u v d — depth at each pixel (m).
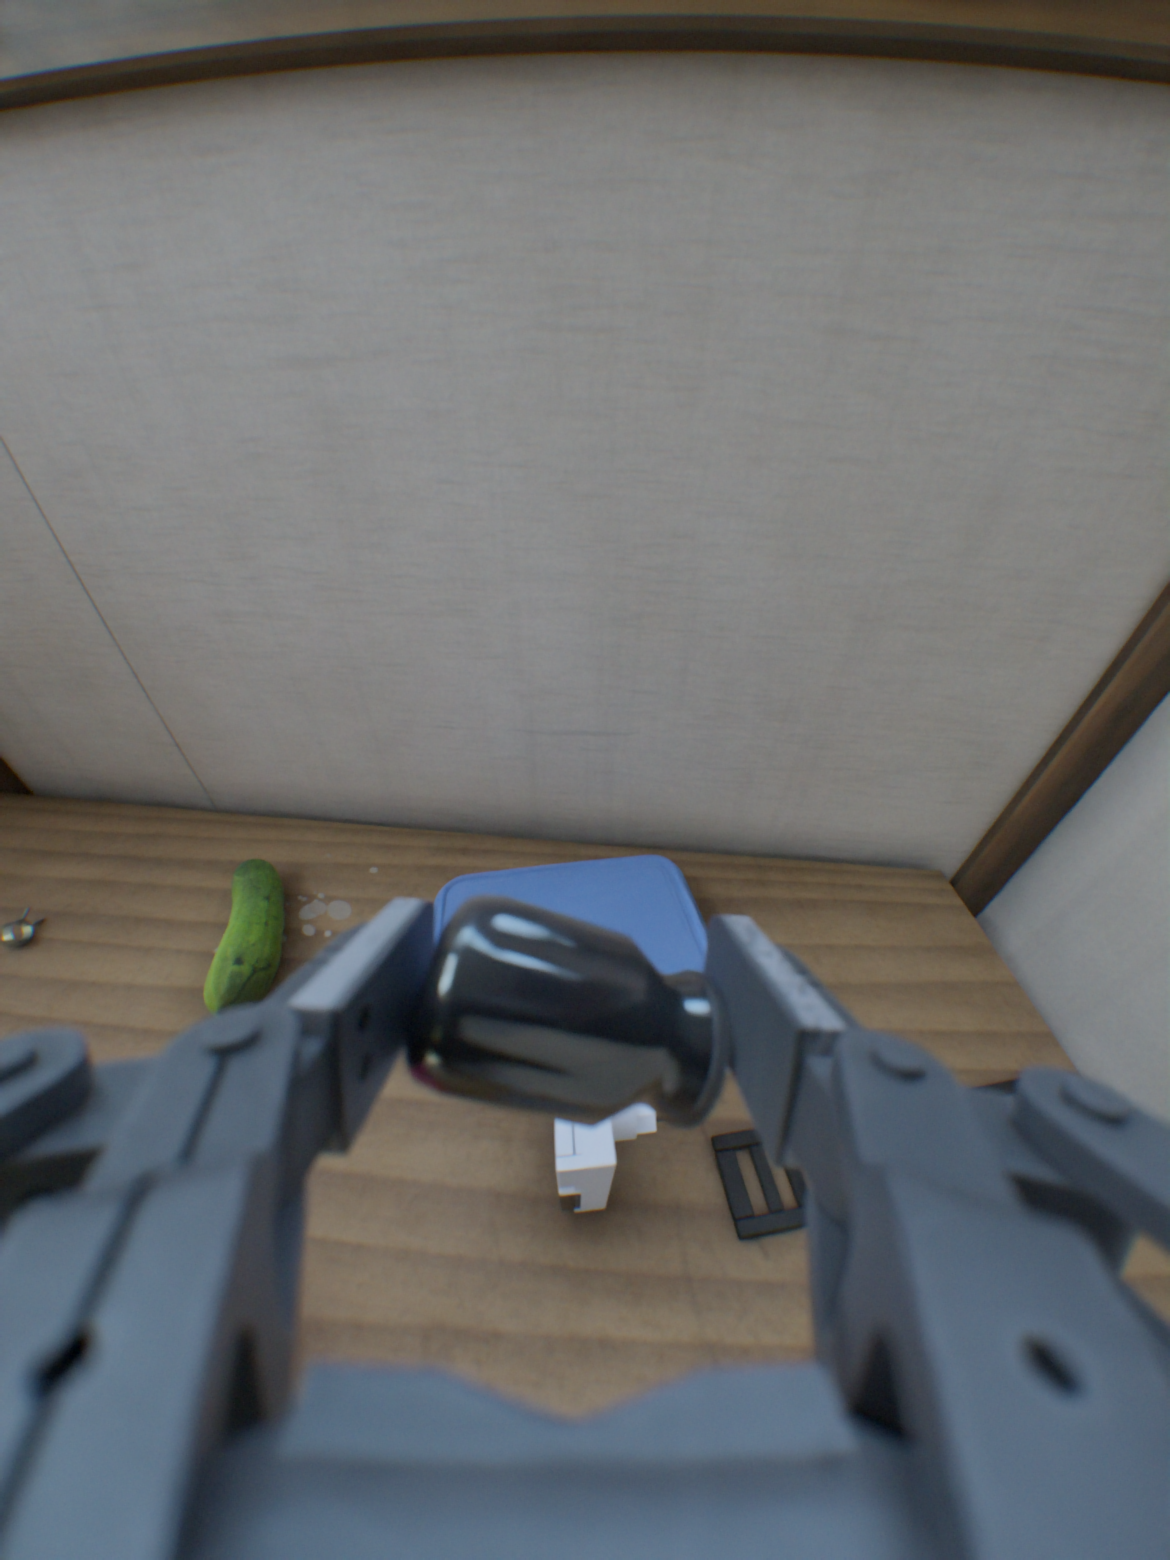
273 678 0.424
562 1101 0.066
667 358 0.265
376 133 0.216
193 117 0.214
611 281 0.246
